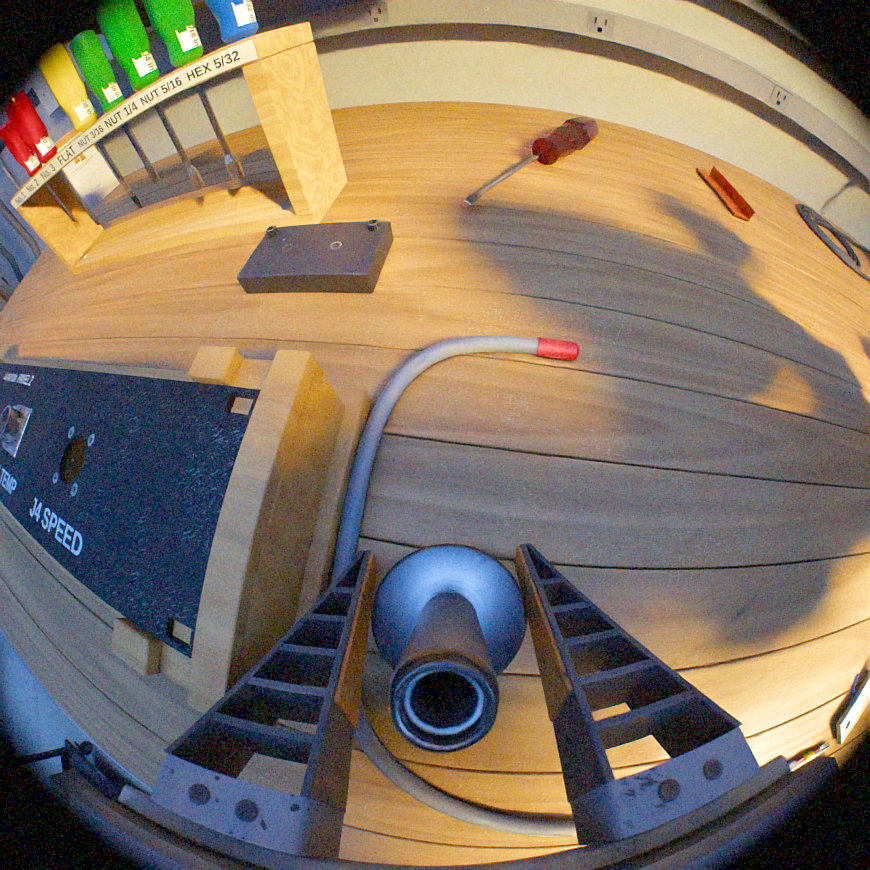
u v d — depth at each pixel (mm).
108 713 87
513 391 152
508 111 318
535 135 278
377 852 68
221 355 104
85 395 109
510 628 92
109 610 113
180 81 99
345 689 63
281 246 185
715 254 194
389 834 74
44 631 102
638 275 181
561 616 80
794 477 122
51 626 104
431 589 99
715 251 195
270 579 88
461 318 170
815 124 153
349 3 217
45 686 84
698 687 90
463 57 290
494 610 95
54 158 114
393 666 89
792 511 115
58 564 111
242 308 186
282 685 58
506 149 259
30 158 119
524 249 192
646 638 104
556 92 314
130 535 83
